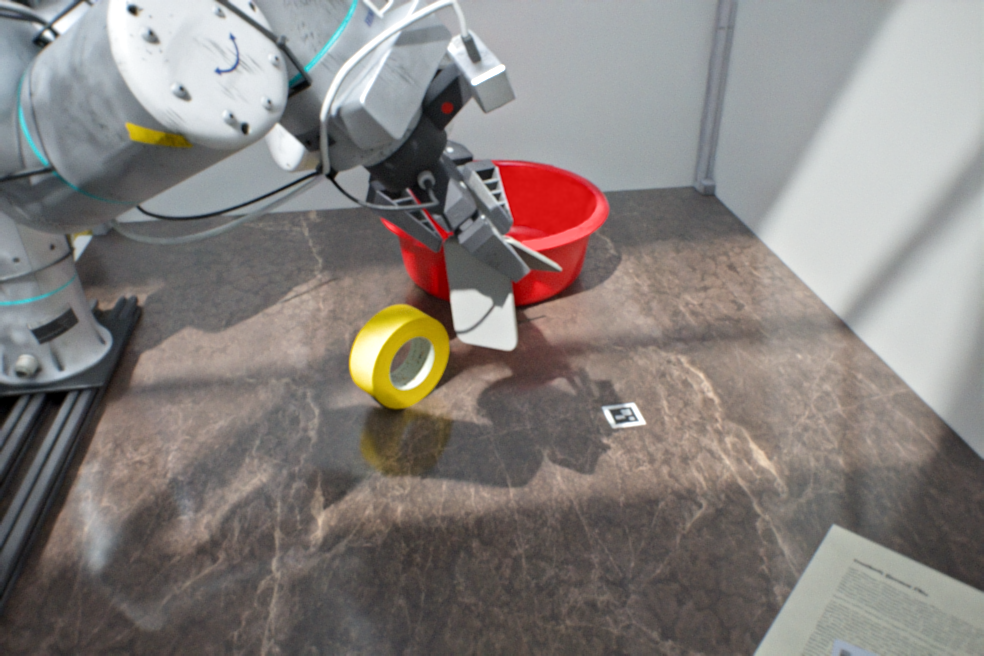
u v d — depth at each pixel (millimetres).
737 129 1593
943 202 1022
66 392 1125
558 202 1492
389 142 521
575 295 1352
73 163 439
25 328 1050
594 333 1248
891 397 1100
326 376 1153
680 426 1049
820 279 1331
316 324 1278
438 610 802
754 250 1494
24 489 913
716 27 1584
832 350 1202
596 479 964
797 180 1378
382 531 894
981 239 962
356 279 1407
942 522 899
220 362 1187
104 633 782
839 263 1270
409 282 1396
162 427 1056
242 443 1027
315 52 476
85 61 393
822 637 771
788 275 1408
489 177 753
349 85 493
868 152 1171
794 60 1355
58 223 506
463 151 742
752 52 1503
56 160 443
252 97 422
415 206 526
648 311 1305
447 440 1029
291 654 760
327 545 877
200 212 1640
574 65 1593
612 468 981
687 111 1679
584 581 832
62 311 1071
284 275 1422
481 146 1654
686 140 1713
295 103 495
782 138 1418
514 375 1152
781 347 1210
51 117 424
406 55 497
